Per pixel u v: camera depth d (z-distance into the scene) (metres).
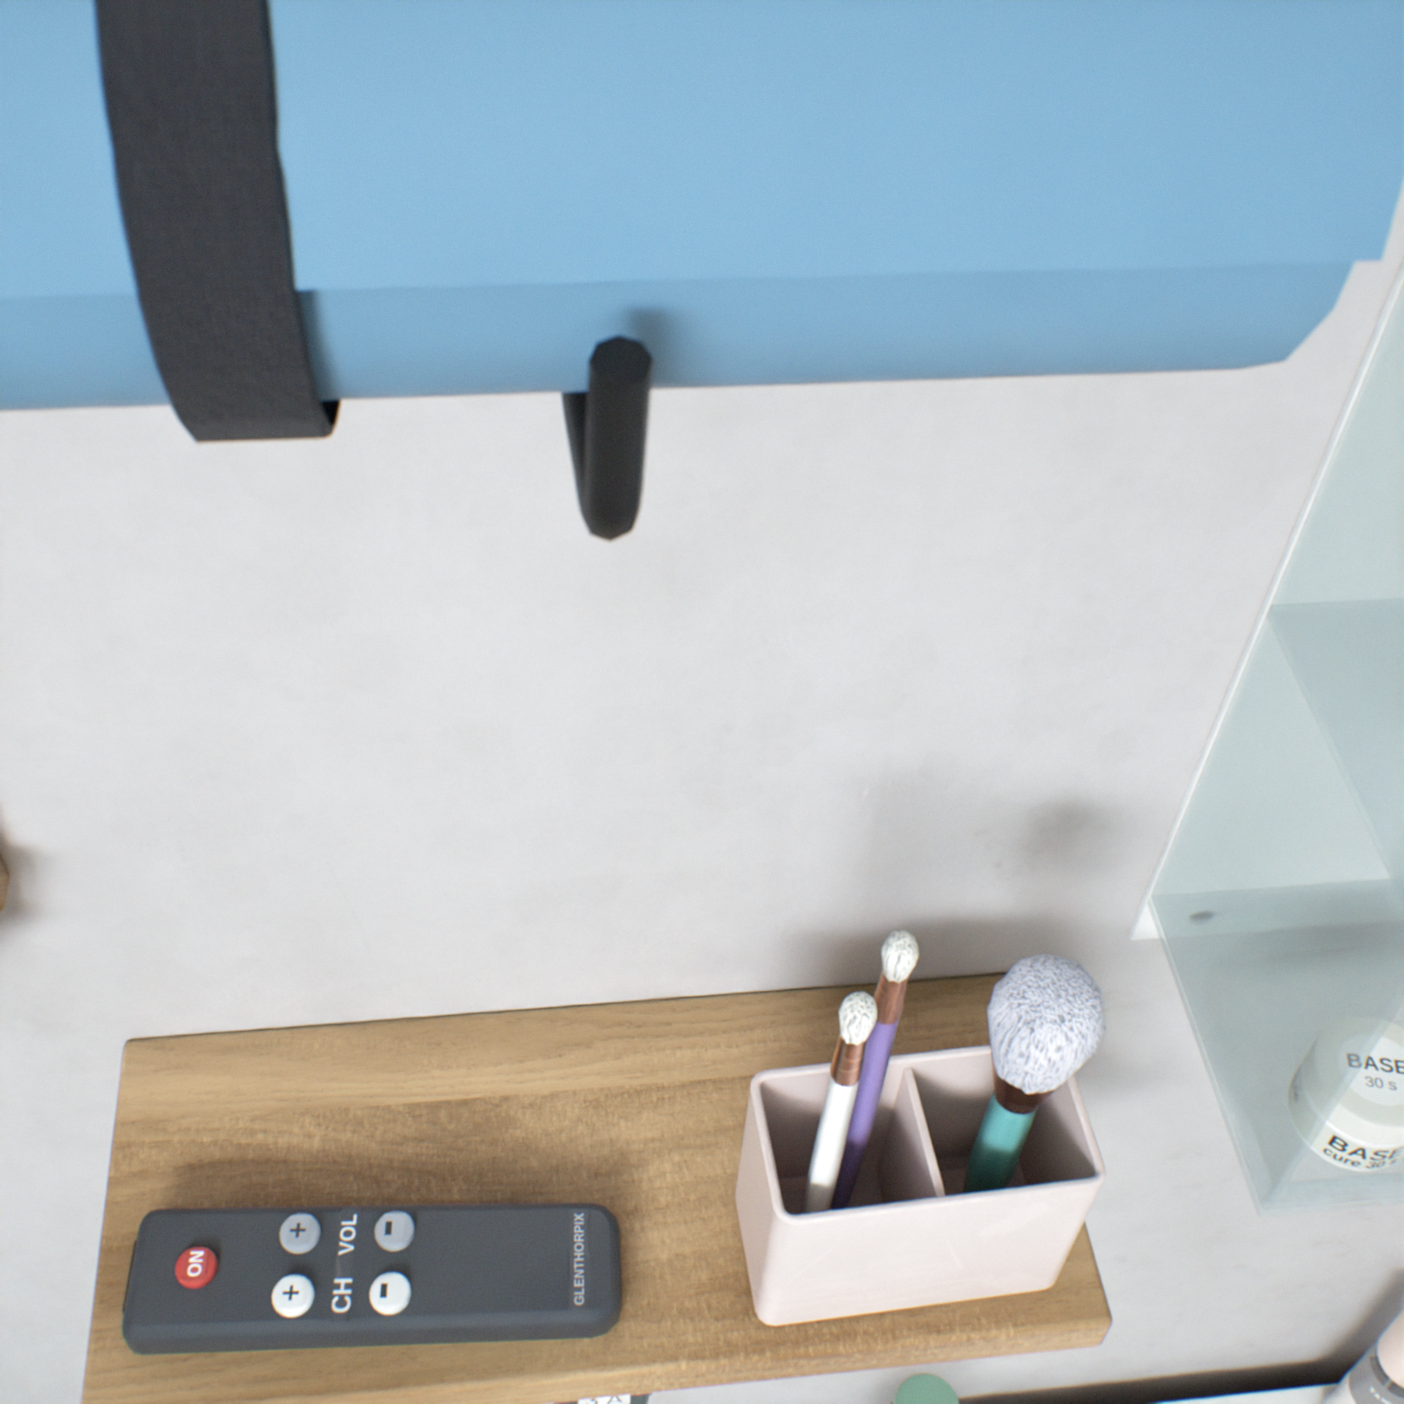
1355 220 0.274
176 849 0.555
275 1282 0.555
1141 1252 0.888
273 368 0.269
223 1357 0.555
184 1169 0.597
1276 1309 0.971
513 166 0.251
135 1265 0.557
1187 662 0.547
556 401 0.441
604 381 0.260
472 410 0.440
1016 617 0.522
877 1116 0.576
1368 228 0.275
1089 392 0.460
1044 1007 0.481
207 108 0.241
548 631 0.502
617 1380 0.562
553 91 0.248
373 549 0.470
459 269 0.260
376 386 0.293
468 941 0.612
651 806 0.568
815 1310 0.564
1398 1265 0.944
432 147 0.248
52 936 0.581
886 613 0.513
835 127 0.254
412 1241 0.566
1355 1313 0.990
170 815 0.542
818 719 0.546
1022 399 0.459
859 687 0.537
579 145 0.251
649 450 0.456
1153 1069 0.744
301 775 0.536
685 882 0.602
